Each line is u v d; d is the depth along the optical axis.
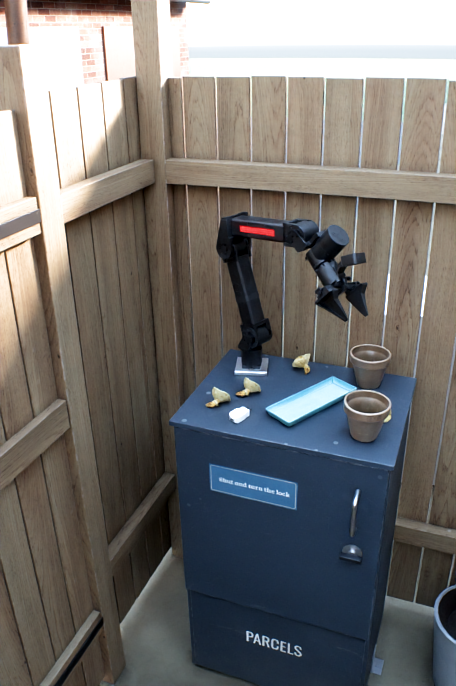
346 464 1.518
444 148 1.619
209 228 1.953
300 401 1.722
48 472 1.568
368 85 1.621
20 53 1.228
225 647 1.994
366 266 1.824
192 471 1.706
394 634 2.202
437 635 1.906
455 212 1.674
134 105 1.814
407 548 2.185
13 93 1.267
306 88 1.679
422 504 2.089
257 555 1.750
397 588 2.276
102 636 1.943
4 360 1.355
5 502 1.423
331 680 1.883
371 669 2.060
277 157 1.785
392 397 1.743
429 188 1.631
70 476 1.682
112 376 1.923
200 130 1.833
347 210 1.777
